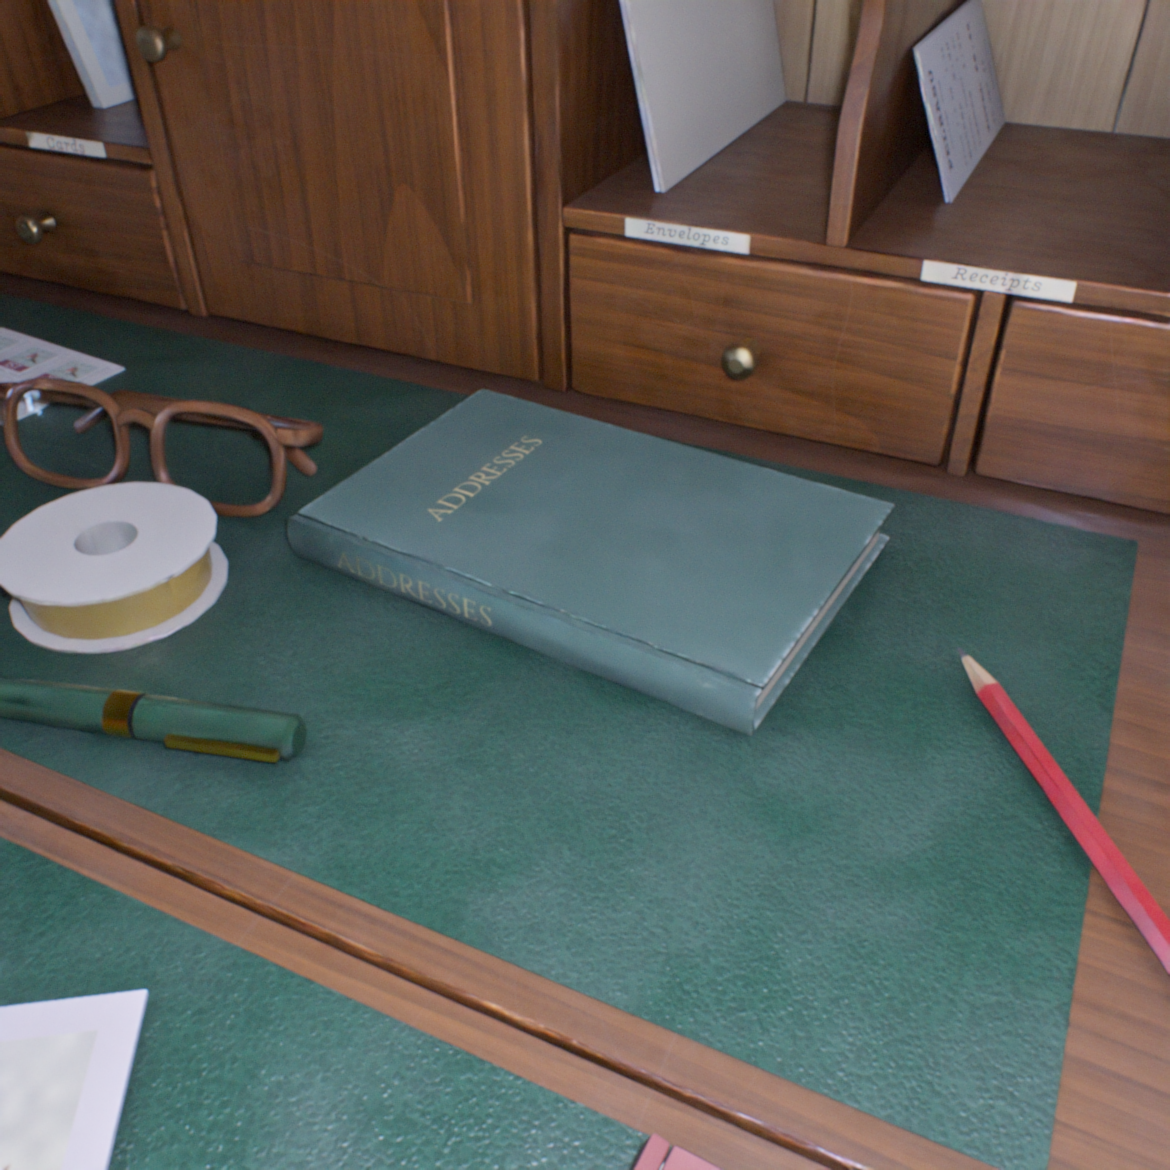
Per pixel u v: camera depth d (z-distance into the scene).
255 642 0.356
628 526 0.378
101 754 0.317
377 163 0.467
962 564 0.386
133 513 0.381
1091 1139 0.225
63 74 0.592
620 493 0.395
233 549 0.399
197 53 0.480
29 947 0.265
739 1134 0.227
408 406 0.486
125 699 0.316
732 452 0.451
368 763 0.313
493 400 0.454
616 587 0.350
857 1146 0.225
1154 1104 0.231
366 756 0.315
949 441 0.433
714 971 0.257
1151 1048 0.241
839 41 0.551
